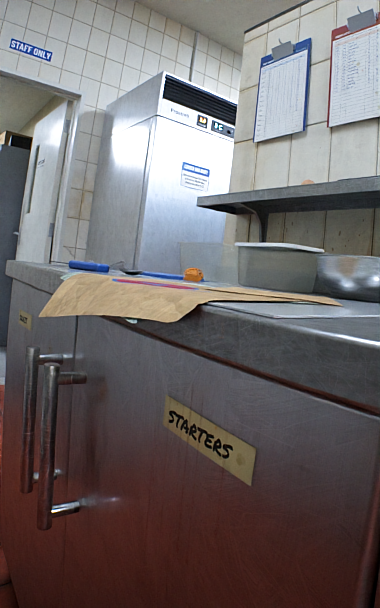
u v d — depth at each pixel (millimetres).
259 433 299
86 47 2793
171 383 394
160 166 2265
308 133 1214
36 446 719
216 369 345
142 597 394
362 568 220
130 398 453
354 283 756
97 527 492
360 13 1067
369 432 231
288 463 274
